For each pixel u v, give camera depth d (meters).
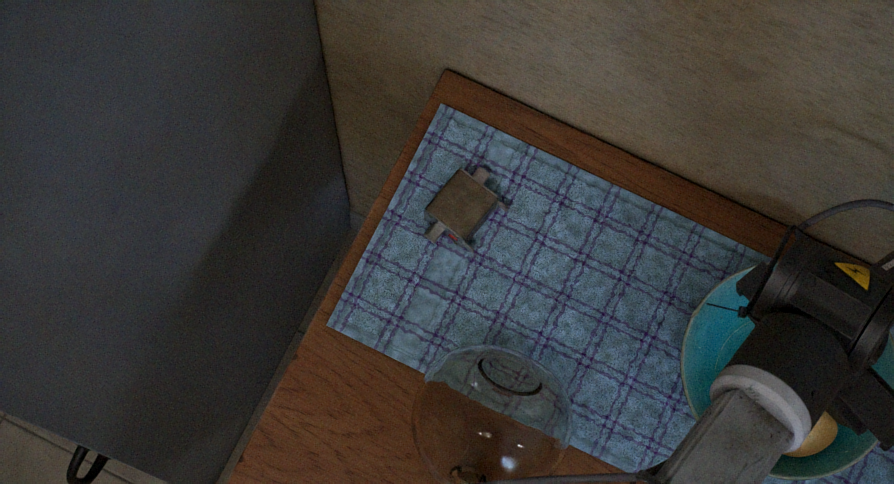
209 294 1.308
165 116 0.955
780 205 1.123
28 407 0.959
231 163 1.172
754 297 0.778
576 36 1.007
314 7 1.206
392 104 1.353
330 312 1.123
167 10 0.867
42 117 0.760
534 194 1.151
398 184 1.155
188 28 0.918
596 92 1.086
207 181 1.127
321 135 1.459
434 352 1.111
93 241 0.931
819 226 1.126
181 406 1.411
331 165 1.582
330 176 1.605
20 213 0.792
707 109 1.018
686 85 0.997
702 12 0.884
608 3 0.935
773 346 0.707
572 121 1.168
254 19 1.049
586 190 1.153
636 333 1.119
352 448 1.092
